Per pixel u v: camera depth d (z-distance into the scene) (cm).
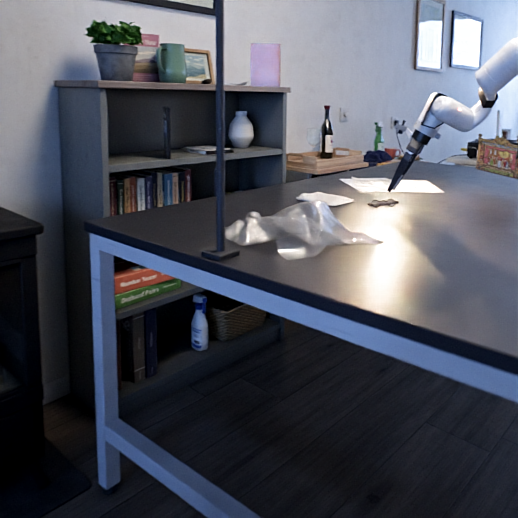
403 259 114.9
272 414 189.0
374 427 182.9
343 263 111.3
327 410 192.2
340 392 204.0
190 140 231.5
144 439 140.8
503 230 142.0
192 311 240.7
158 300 191.0
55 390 194.6
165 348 218.6
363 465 164.0
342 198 177.3
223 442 173.2
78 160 179.4
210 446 171.1
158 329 227.0
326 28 302.3
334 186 204.5
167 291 198.7
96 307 143.5
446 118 152.9
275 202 172.0
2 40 171.9
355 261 112.8
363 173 240.2
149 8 212.8
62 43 187.0
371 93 344.6
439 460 167.0
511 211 166.1
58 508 144.3
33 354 144.9
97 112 168.3
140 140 212.2
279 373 216.9
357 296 93.2
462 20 439.9
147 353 194.3
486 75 143.5
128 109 206.8
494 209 168.6
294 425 183.0
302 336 250.6
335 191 194.0
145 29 212.2
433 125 160.5
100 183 170.7
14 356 148.2
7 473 142.8
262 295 103.6
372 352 236.5
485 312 87.5
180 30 225.2
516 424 186.4
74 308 190.5
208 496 121.4
